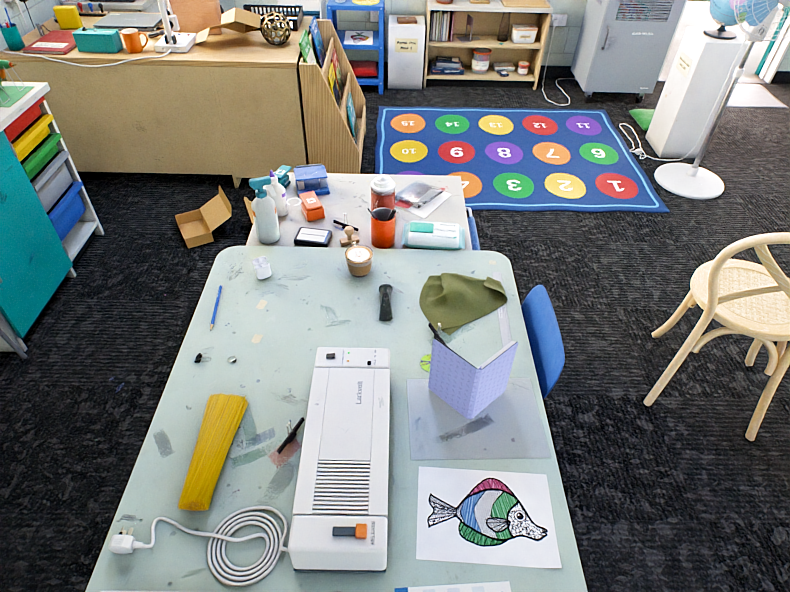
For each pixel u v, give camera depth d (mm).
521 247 2785
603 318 2420
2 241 2042
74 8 2859
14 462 1853
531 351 1443
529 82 4257
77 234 2644
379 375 1172
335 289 1525
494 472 1124
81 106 2800
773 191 3233
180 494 1076
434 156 3448
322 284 1539
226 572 971
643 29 3696
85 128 2886
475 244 1867
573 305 2478
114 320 2350
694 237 2879
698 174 3286
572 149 3552
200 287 2515
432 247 1673
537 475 1121
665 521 1748
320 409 1105
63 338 2269
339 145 2950
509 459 1147
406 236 1685
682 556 1669
